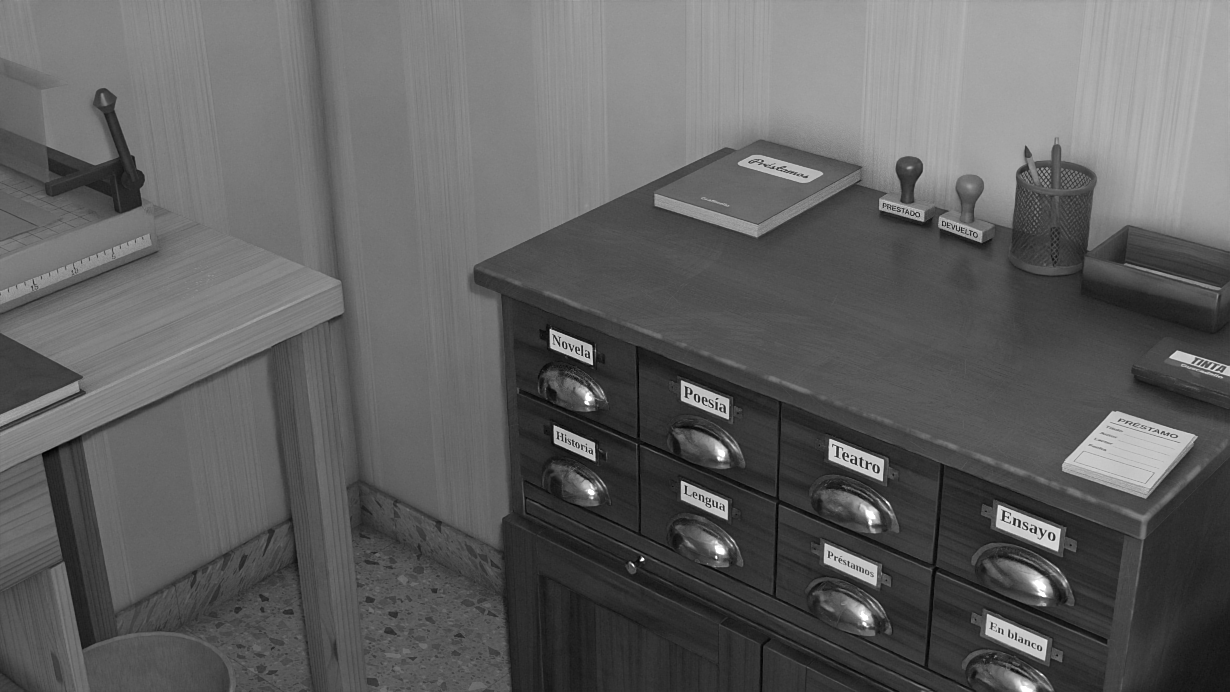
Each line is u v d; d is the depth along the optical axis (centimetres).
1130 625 151.5
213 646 227.9
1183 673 167.7
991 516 157.1
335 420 200.2
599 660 202.4
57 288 188.9
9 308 185.0
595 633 201.0
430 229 265.9
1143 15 176.7
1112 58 180.7
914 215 195.5
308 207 276.9
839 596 171.8
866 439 163.9
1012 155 192.9
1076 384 162.7
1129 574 149.6
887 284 182.2
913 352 168.9
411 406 286.2
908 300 178.8
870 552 168.9
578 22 229.4
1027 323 173.8
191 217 259.8
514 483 202.7
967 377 164.3
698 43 217.0
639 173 232.1
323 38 266.2
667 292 181.6
